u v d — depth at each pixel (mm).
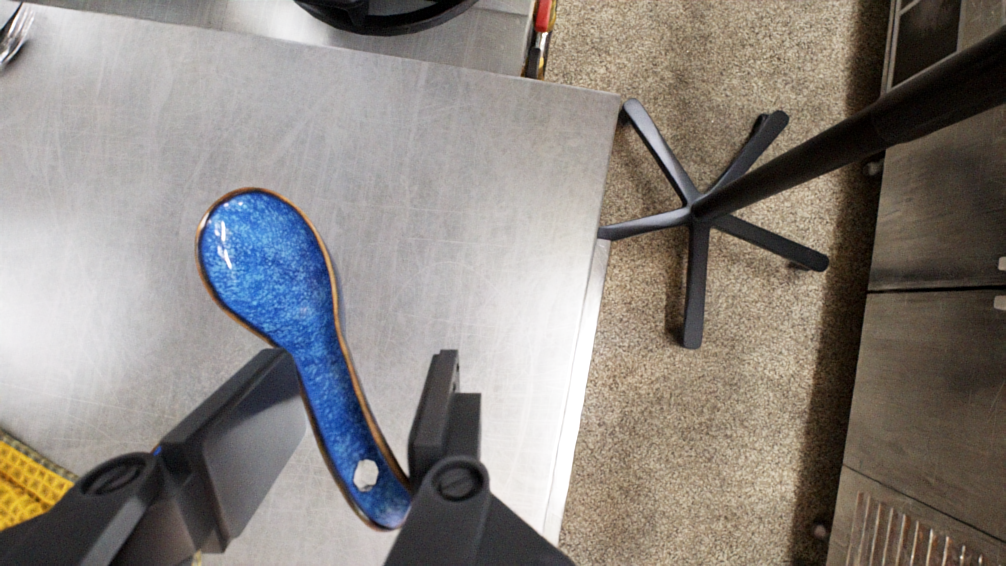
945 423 711
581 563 1033
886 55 974
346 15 426
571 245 277
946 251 765
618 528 1035
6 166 292
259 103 289
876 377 864
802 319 1052
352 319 279
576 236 278
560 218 279
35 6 299
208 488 80
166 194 287
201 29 294
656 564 1028
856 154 525
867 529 822
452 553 57
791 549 1020
